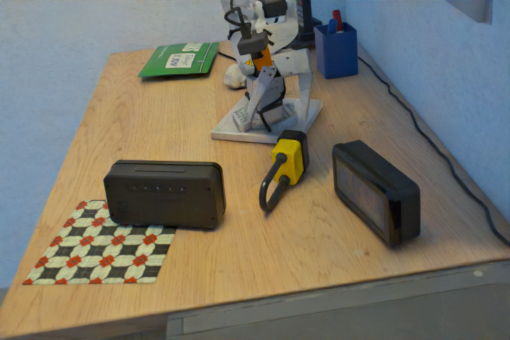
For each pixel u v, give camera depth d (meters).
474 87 0.825
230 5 0.929
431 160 0.911
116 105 1.201
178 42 1.555
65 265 0.737
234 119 1.034
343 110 1.101
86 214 0.839
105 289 0.693
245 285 0.682
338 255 0.719
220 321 0.591
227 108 1.148
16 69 1.518
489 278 0.620
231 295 0.669
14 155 1.588
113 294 0.684
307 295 0.617
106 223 0.815
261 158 0.955
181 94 1.230
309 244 0.743
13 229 1.655
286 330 0.574
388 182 0.712
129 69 1.397
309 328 0.575
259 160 0.950
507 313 0.574
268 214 0.809
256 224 0.790
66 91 1.554
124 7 1.507
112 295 0.683
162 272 0.714
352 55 1.241
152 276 0.706
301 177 0.892
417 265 0.693
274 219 0.798
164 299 0.670
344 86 1.207
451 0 0.746
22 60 1.513
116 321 0.650
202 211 0.774
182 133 1.060
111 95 1.253
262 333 0.573
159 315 0.655
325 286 0.674
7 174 1.602
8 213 1.638
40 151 1.595
